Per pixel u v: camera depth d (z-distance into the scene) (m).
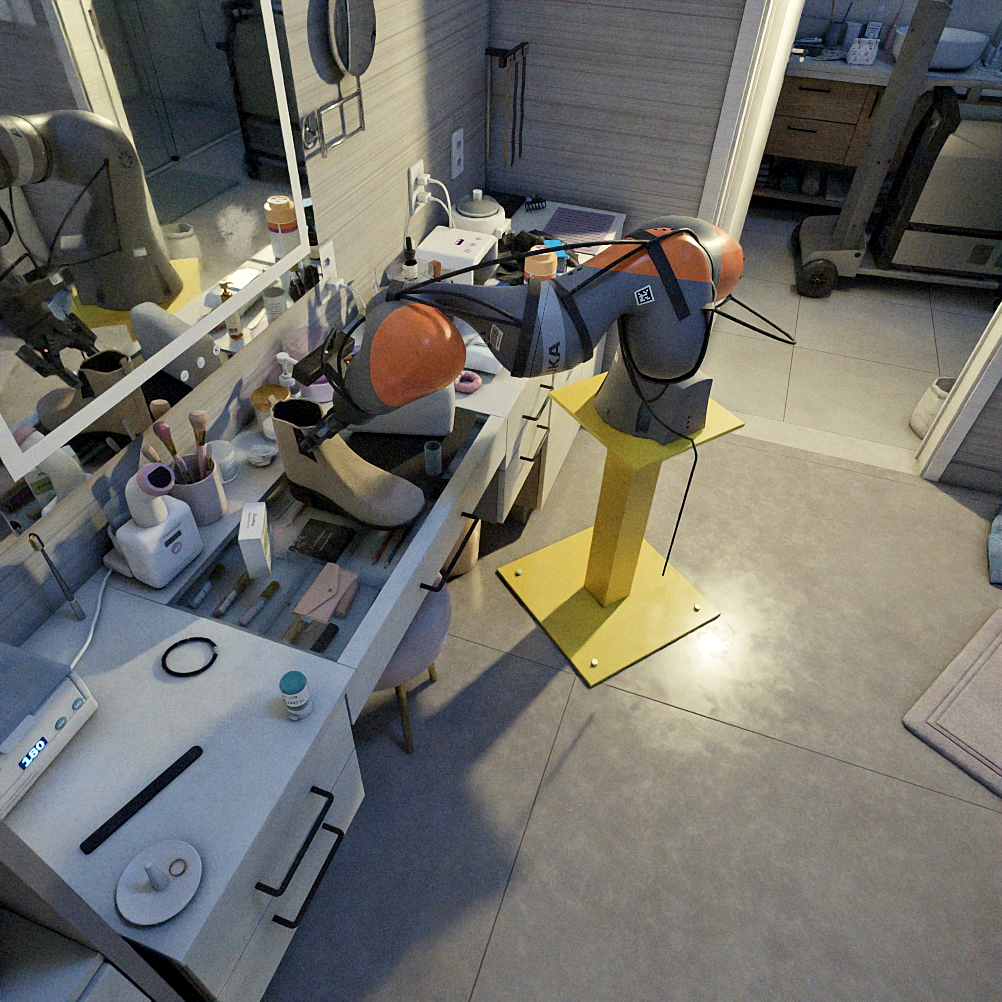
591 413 1.713
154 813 0.946
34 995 0.669
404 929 1.545
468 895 1.595
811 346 3.286
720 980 1.499
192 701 1.062
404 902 1.581
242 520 1.193
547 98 2.263
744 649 2.086
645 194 2.347
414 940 1.531
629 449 1.621
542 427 1.925
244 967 1.016
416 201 1.997
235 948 0.970
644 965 1.513
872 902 1.616
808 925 1.578
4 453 0.969
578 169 2.367
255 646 1.133
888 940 1.564
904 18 3.837
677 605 2.177
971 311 3.558
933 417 2.745
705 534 2.412
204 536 1.296
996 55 3.649
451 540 1.439
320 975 1.482
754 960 1.527
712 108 2.131
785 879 1.643
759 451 2.735
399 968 1.494
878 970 1.524
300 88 1.416
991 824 1.751
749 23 1.966
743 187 2.516
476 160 2.356
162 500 1.154
